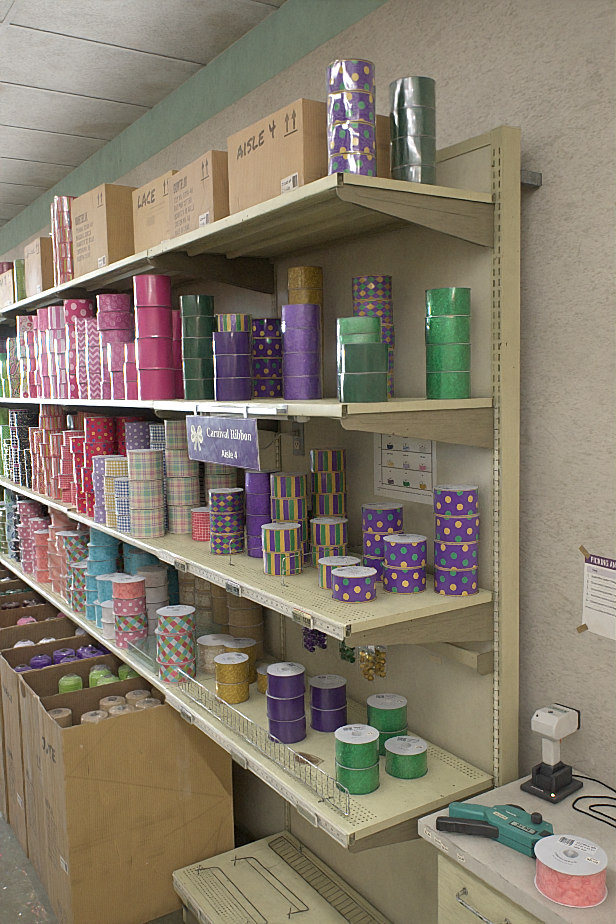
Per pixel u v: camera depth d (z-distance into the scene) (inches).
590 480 75.80
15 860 125.78
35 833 120.44
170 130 149.43
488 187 76.78
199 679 110.17
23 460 173.59
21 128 165.89
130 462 113.46
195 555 99.91
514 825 66.44
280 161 77.71
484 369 78.92
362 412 69.30
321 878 107.27
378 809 75.79
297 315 87.78
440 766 83.88
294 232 91.54
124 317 120.66
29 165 194.16
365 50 99.49
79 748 103.78
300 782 81.26
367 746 78.31
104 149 179.69
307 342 88.16
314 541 91.48
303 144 74.54
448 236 81.84
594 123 72.66
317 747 88.93
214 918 99.72
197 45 127.76
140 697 116.79
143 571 129.65
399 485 91.36
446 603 76.13
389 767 82.32
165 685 108.24
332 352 100.74
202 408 88.59
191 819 113.14
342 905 101.65
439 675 87.89
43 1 112.10
